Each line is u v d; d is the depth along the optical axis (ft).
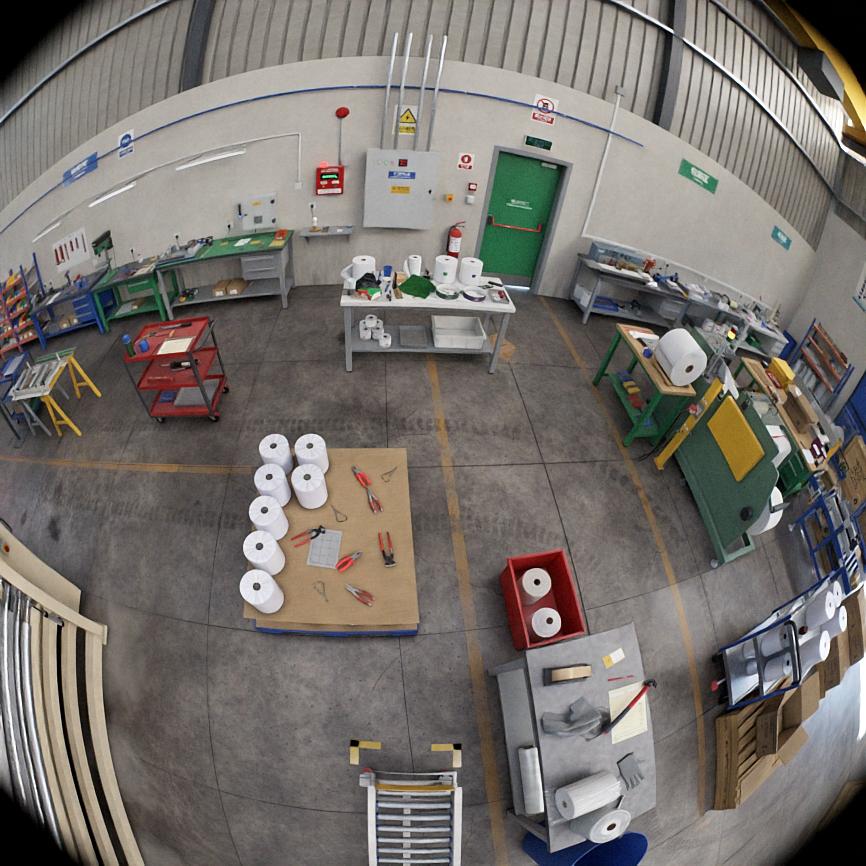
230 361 11.518
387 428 10.393
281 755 4.727
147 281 11.040
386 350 11.698
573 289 16.523
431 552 8.233
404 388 11.472
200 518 7.870
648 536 8.948
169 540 7.309
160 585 6.530
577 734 3.714
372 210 12.318
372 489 7.709
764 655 4.678
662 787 4.054
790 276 14.415
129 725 3.839
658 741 5.104
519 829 3.873
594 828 2.084
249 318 13.208
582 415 11.656
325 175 11.109
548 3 5.139
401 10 5.864
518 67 8.384
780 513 6.820
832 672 3.857
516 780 4.479
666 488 10.090
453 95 9.177
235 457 9.154
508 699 5.695
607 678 4.305
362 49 7.388
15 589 2.646
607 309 15.694
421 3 5.589
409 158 10.785
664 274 15.690
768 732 3.309
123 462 8.372
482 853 3.391
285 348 12.171
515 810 3.962
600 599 7.738
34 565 3.702
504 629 7.195
